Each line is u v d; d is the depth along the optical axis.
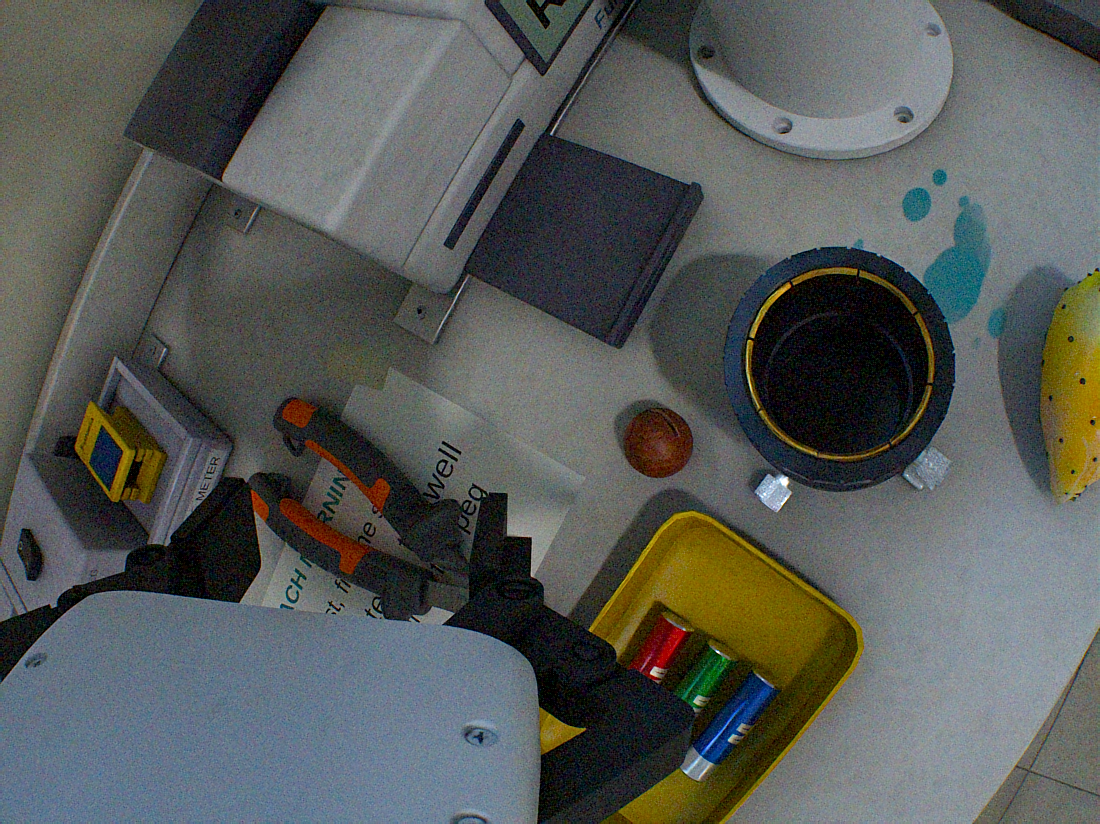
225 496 0.178
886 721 0.233
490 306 0.321
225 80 0.256
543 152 0.306
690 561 0.270
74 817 0.066
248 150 0.265
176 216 0.408
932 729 0.225
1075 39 0.210
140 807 0.070
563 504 0.296
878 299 0.189
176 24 0.354
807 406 0.261
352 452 0.318
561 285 0.295
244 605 0.125
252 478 0.343
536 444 0.304
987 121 0.238
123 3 0.313
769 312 0.194
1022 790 0.763
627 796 0.115
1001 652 0.218
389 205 0.257
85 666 0.097
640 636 0.274
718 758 0.242
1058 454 0.198
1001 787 0.779
